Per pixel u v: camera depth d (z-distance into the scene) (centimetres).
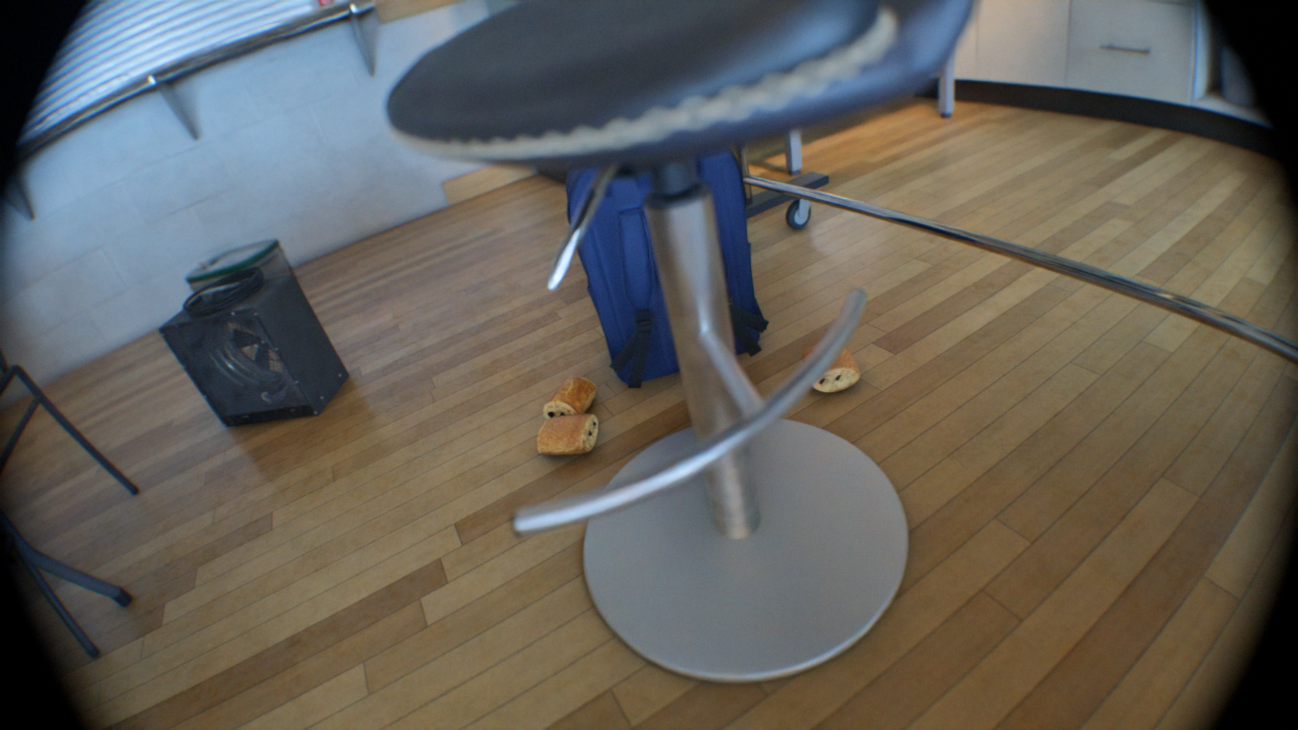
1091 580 62.8
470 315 160.3
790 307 127.3
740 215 100.9
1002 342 101.8
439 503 99.2
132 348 212.0
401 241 236.0
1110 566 63.4
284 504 108.0
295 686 73.9
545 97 31.5
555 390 111.5
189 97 199.3
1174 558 61.6
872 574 69.6
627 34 32.4
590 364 125.7
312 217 239.6
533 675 69.6
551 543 86.6
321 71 218.9
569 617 75.4
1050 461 78.2
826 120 29.3
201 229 219.7
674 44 28.7
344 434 124.0
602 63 30.5
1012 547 69.1
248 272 132.4
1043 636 59.3
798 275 138.5
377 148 241.4
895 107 246.3
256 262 204.8
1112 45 168.3
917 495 79.2
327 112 226.2
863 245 144.2
